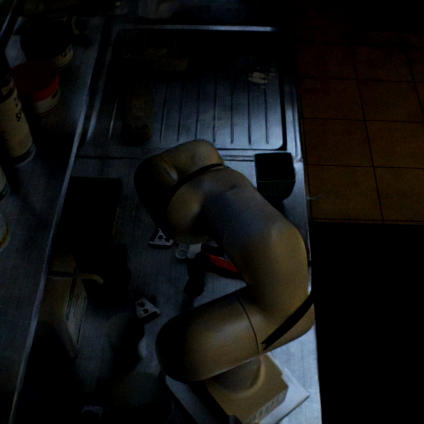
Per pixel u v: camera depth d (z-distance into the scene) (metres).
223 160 1.445
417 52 3.127
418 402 1.961
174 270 1.252
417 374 2.024
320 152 2.670
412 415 1.933
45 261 0.764
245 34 1.765
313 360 1.128
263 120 1.537
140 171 0.787
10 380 0.665
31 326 0.709
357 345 2.093
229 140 1.493
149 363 1.125
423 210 2.469
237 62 1.683
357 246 2.354
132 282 1.234
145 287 1.227
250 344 0.649
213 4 2.292
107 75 1.650
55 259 1.046
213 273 1.247
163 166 0.785
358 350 2.081
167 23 1.790
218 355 0.639
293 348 1.143
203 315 0.653
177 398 1.069
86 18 1.092
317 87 2.942
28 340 0.698
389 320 2.152
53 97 0.922
